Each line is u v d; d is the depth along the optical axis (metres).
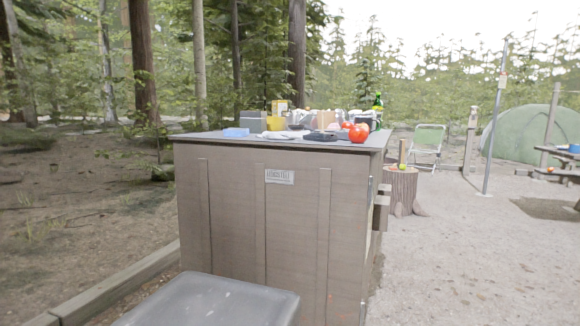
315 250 0.992
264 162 0.995
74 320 1.328
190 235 1.158
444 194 3.798
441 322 1.438
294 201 0.985
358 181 0.902
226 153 1.036
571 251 2.235
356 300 0.977
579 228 2.719
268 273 1.071
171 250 1.900
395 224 2.716
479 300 1.617
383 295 1.643
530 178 4.931
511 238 2.459
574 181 3.235
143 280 1.688
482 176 5.007
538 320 1.468
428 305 1.561
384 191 1.481
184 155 1.097
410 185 2.914
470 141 4.942
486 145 6.930
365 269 1.093
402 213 2.938
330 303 1.010
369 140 1.074
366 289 1.256
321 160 0.928
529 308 1.559
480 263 2.027
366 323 1.419
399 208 2.921
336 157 0.911
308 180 0.955
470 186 4.268
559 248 2.289
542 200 3.621
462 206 3.307
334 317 1.015
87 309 1.382
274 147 0.973
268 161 0.989
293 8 8.191
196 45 5.429
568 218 2.981
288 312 0.636
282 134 1.018
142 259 1.777
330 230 0.962
